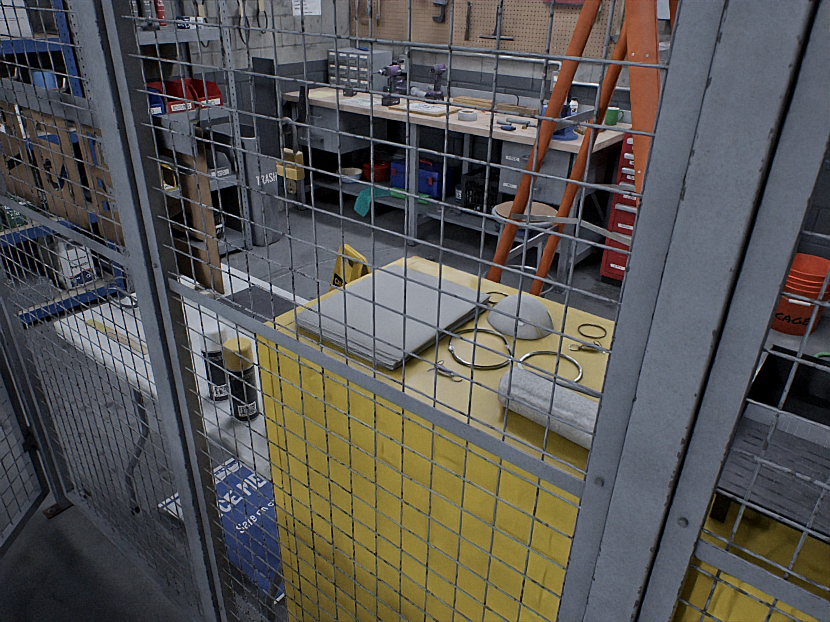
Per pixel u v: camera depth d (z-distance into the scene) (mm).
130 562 1999
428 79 4678
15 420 1991
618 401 594
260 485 2151
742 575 587
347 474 1087
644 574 635
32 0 3229
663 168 490
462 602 1007
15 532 1995
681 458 569
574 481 676
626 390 584
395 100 4242
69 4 2956
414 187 4200
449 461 900
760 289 477
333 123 4448
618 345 572
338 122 713
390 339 1028
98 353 1729
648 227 515
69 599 1877
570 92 4028
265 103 828
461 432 762
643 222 516
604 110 2173
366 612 1225
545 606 882
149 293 1125
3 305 1777
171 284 1103
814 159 425
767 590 576
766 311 480
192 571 1973
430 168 4677
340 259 2803
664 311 520
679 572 620
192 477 1341
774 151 448
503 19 4113
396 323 1076
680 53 453
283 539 1339
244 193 4096
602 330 1119
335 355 1030
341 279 2793
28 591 1899
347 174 5131
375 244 4416
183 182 1083
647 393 558
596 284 3891
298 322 1096
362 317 1093
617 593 668
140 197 1041
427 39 4533
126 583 1930
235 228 4418
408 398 803
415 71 4725
